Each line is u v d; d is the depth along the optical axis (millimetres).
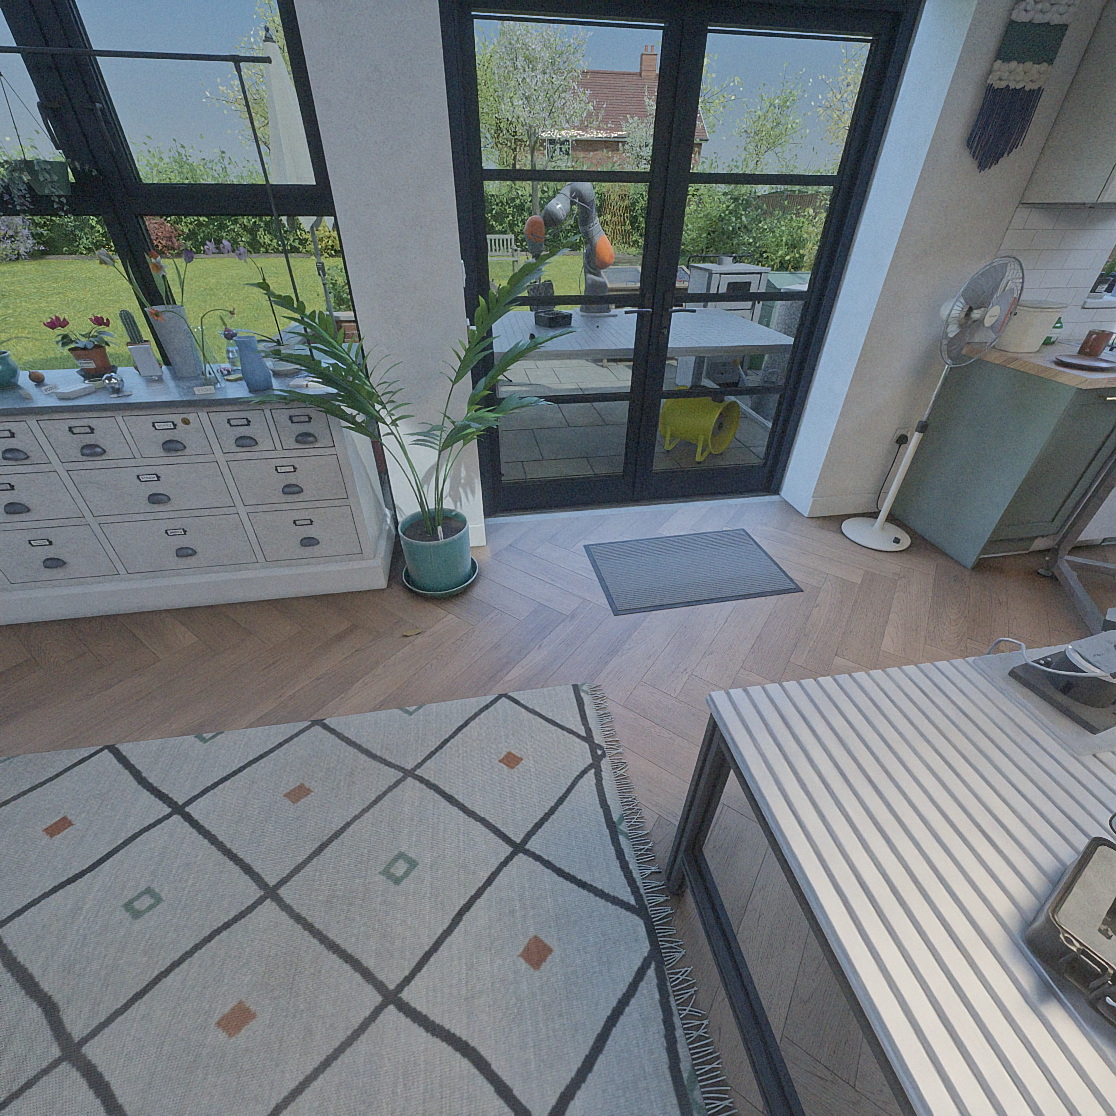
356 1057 1026
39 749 1606
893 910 628
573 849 1362
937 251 2141
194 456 1854
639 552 2533
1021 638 2051
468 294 2189
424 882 1293
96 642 2000
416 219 1779
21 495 1830
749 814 1449
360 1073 1007
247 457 1888
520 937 1197
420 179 1718
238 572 2148
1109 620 811
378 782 1517
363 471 2175
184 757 1581
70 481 1830
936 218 2065
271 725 1687
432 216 1782
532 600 2231
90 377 1897
